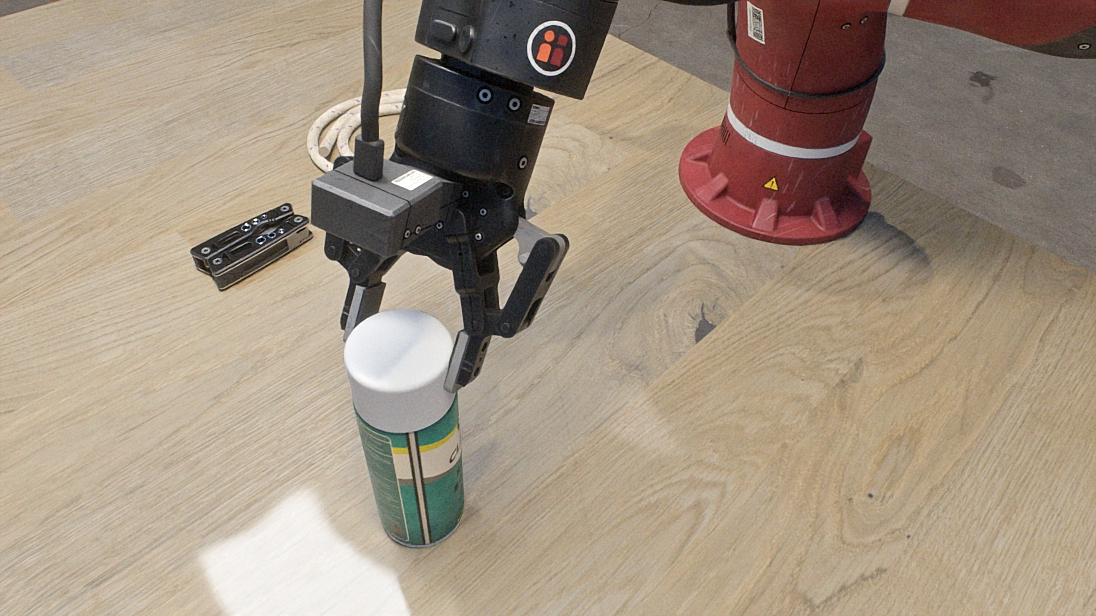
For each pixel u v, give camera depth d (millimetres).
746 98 743
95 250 730
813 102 706
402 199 326
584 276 737
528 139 382
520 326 406
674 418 628
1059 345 705
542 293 411
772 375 664
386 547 541
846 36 658
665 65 1019
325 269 727
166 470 574
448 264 412
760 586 534
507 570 533
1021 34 536
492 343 674
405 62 992
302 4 1087
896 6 561
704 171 845
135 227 754
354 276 429
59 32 1003
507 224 396
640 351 676
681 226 795
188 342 658
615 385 649
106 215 764
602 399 638
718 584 534
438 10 357
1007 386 668
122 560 525
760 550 553
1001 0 516
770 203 784
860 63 688
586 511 567
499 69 332
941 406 650
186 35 1013
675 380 655
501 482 580
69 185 793
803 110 713
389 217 316
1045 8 509
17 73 932
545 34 329
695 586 532
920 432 630
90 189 790
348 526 550
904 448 619
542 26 327
